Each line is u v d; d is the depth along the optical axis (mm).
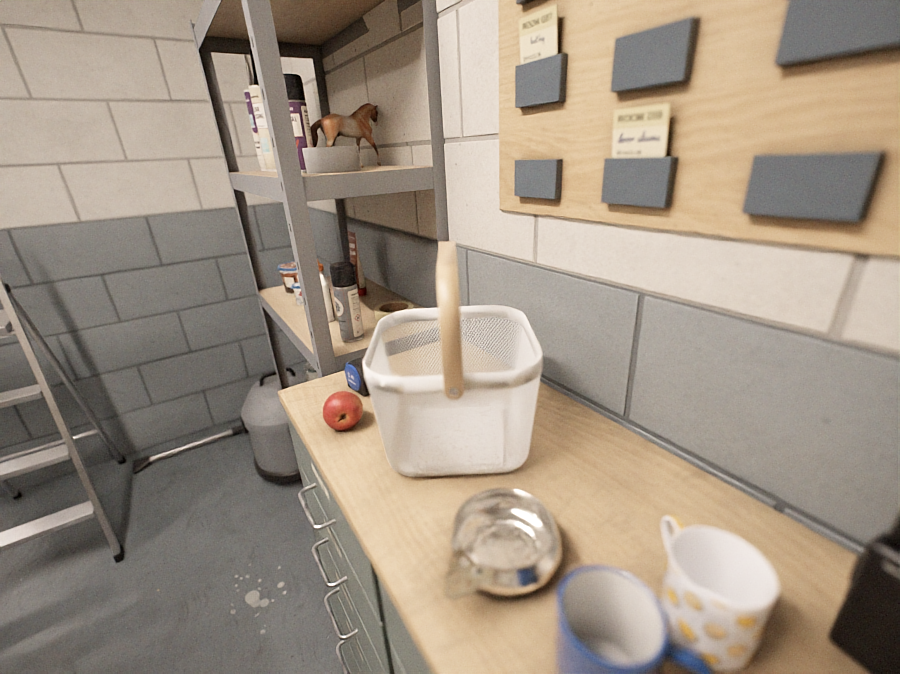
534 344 618
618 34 559
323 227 1840
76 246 1838
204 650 1296
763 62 443
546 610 438
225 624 1363
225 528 1715
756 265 502
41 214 1752
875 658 368
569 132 659
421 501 581
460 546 460
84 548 1667
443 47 870
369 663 781
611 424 717
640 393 684
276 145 775
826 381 475
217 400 2344
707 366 582
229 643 1310
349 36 1193
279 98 756
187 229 2033
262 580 1495
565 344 796
